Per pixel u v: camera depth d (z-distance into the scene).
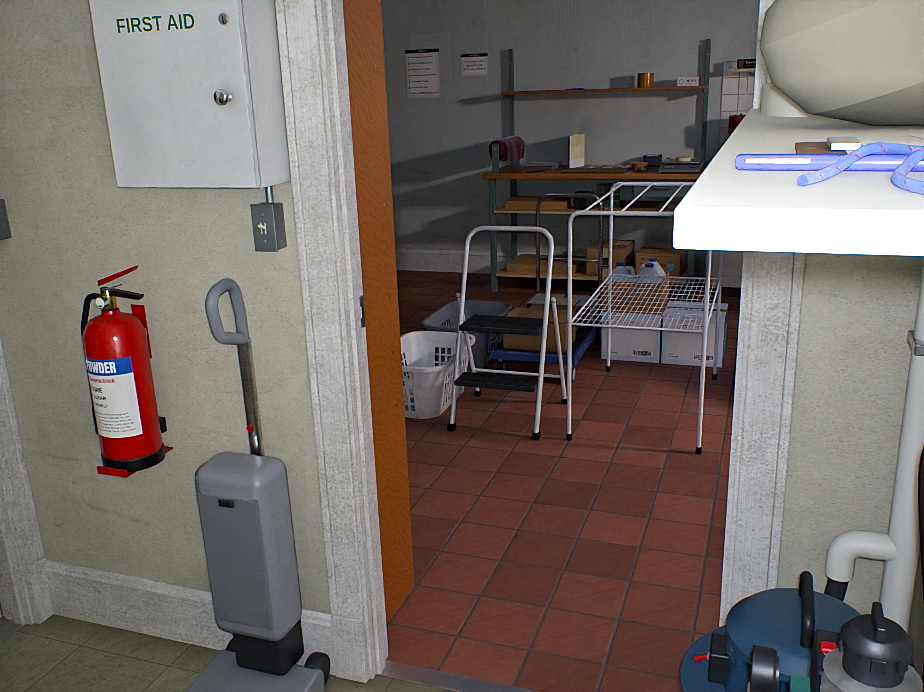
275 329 2.058
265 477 1.987
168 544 2.390
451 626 2.488
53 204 2.174
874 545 1.560
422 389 3.944
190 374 2.186
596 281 6.557
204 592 2.388
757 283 1.638
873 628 0.779
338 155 1.895
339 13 1.858
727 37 5.875
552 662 2.319
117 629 2.533
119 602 2.504
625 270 4.641
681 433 3.751
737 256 5.817
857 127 0.878
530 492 3.271
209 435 2.224
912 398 1.468
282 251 1.988
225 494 2.002
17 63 2.084
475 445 3.709
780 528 1.760
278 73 1.832
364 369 2.100
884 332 1.599
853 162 0.501
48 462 2.456
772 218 0.394
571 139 6.170
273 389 2.112
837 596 1.618
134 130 1.847
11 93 2.117
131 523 2.415
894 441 1.651
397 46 6.674
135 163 1.871
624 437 3.733
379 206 2.267
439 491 3.307
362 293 2.060
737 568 1.823
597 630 2.445
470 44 6.479
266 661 2.175
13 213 2.228
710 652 1.363
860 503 1.708
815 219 0.388
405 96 6.771
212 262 2.063
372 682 2.268
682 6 5.913
